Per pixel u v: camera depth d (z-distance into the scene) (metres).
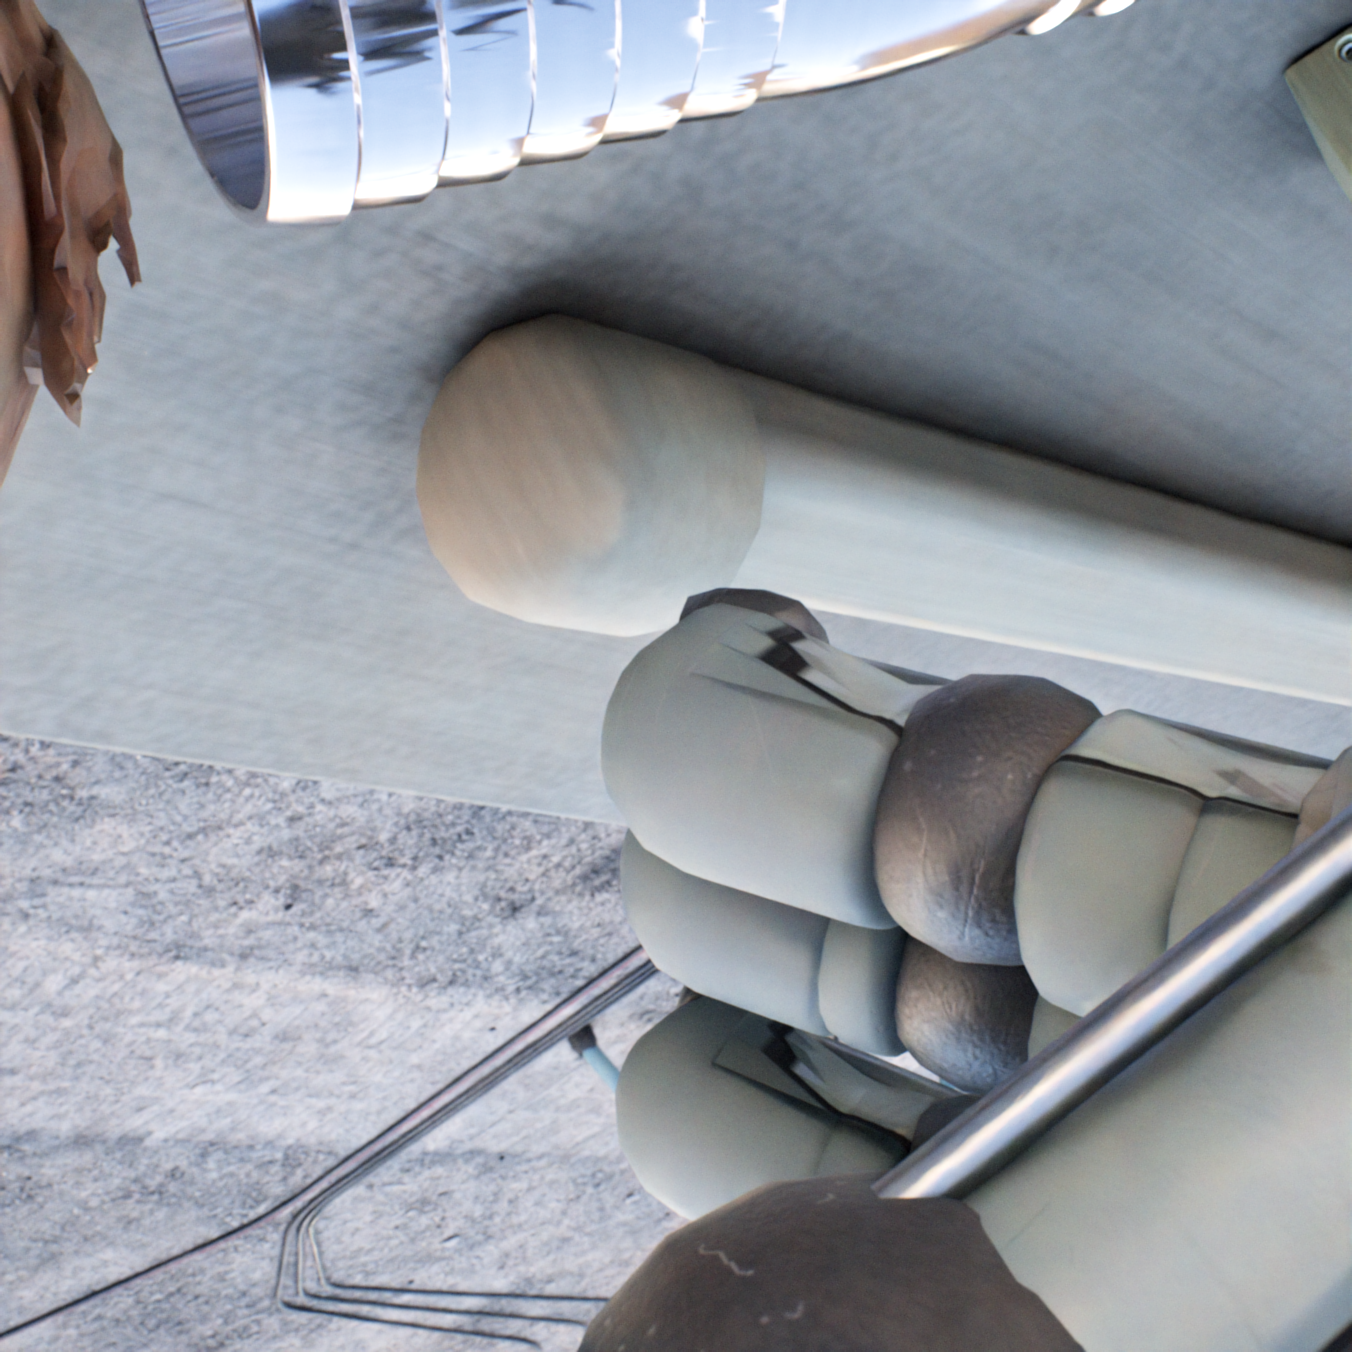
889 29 0.201
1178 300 0.351
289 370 0.280
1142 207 0.326
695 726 0.134
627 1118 0.160
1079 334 0.347
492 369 0.282
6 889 1.946
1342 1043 0.089
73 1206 2.548
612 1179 3.239
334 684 0.342
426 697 0.356
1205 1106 0.090
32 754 1.799
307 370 0.282
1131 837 0.121
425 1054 2.600
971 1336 0.085
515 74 0.188
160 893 2.059
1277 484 0.416
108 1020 2.216
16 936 2.015
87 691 0.318
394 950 2.349
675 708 0.135
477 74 0.187
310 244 0.264
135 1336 2.970
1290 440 0.404
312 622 0.326
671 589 0.285
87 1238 2.639
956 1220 0.090
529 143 0.197
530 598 0.280
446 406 0.286
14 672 0.307
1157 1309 0.087
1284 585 0.404
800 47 0.200
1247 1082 0.090
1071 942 0.123
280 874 2.120
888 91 0.283
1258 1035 0.091
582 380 0.276
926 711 0.130
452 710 0.362
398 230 0.268
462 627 0.344
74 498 0.283
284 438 0.290
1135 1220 0.088
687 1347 0.087
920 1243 0.088
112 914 2.054
